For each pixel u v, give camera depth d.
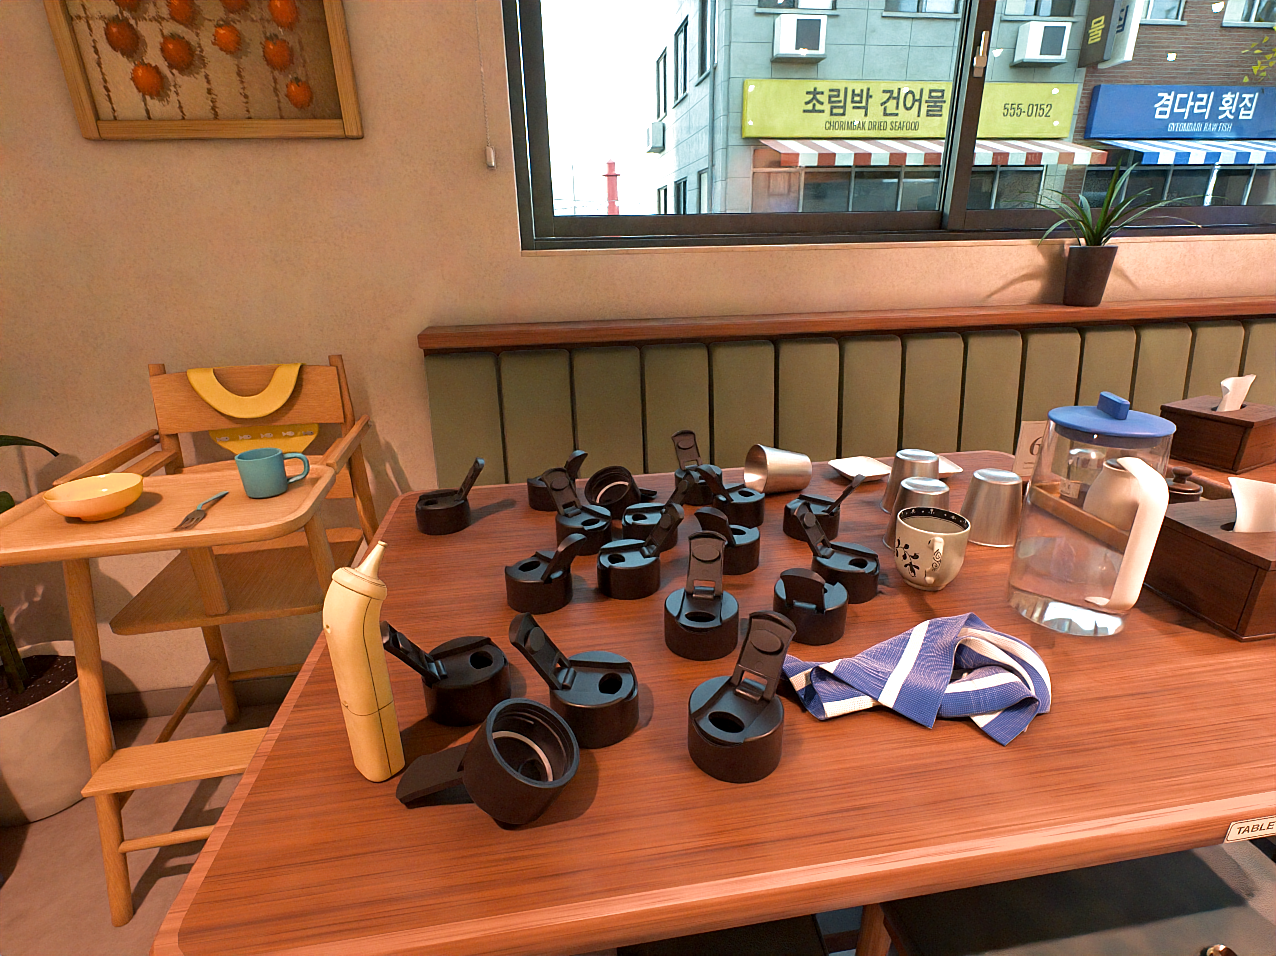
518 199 1.415
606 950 0.398
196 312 1.289
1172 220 1.682
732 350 1.372
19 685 1.274
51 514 0.907
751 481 0.953
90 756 1.023
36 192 1.181
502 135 1.263
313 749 0.474
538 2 1.337
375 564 0.416
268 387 1.243
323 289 1.310
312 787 0.441
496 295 1.364
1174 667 0.544
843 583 0.640
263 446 1.322
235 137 1.180
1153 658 0.556
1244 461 0.960
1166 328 1.519
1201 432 0.994
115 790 0.988
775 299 1.458
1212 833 0.409
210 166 1.208
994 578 0.690
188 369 1.222
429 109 1.230
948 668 0.512
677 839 0.397
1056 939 0.598
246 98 1.173
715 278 1.422
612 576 0.656
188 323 1.293
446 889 0.369
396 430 1.430
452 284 1.343
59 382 1.295
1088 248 1.433
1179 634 0.588
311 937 0.345
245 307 1.299
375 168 1.250
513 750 0.439
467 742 0.441
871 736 0.476
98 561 1.430
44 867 1.196
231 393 1.233
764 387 1.394
